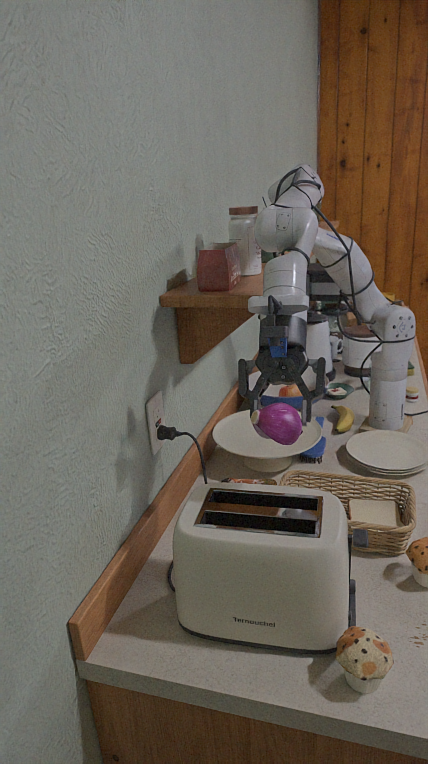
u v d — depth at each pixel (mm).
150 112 932
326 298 1980
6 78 571
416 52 3105
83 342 749
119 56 813
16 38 584
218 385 1439
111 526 860
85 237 741
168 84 1004
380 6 3072
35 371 645
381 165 3377
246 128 1606
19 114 595
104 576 820
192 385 1225
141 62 887
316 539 698
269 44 1871
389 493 1040
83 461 766
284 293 789
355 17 3126
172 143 1036
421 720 647
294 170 1037
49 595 697
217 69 1297
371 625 790
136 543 910
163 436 1009
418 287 3588
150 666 745
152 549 981
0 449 590
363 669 658
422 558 835
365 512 1005
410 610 813
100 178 774
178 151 1070
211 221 1307
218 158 1340
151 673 734
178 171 1076
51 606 702
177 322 1098
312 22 2949
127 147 852
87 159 737
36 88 622
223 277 988
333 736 670
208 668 736
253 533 718
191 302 988
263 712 691
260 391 786
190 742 778
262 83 1790
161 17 960
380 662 660
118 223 835
